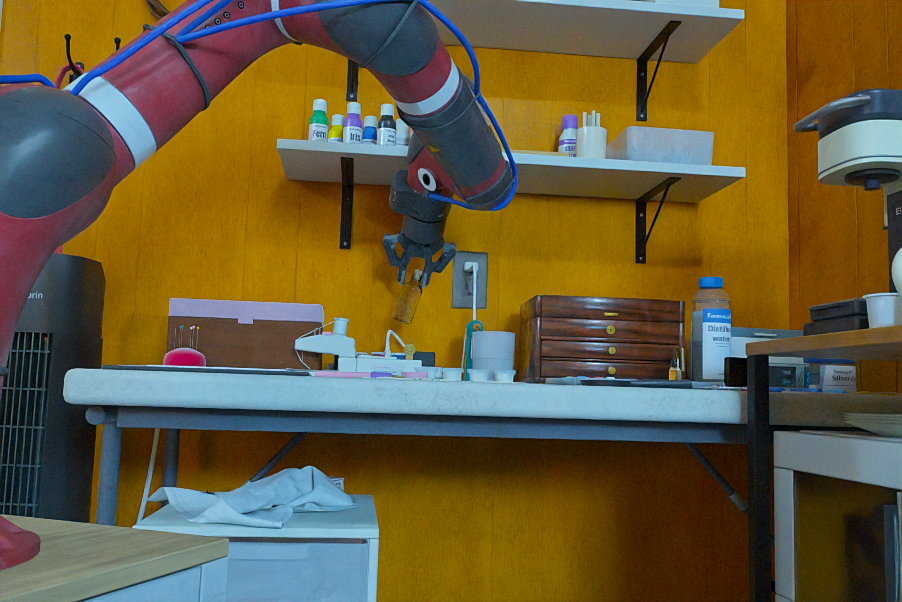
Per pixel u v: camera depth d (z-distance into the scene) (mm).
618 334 1431
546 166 1491
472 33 1652
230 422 1048
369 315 1640
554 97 1727
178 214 1621
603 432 1097
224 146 1644
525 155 1478
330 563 1583
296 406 1001
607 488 1654
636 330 1434
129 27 1648
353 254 1649
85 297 1385
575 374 1419
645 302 1441
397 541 1601
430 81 986
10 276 613
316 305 1403
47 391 1394
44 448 1315
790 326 1727
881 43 1462
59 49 1629
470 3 1525
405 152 1456
